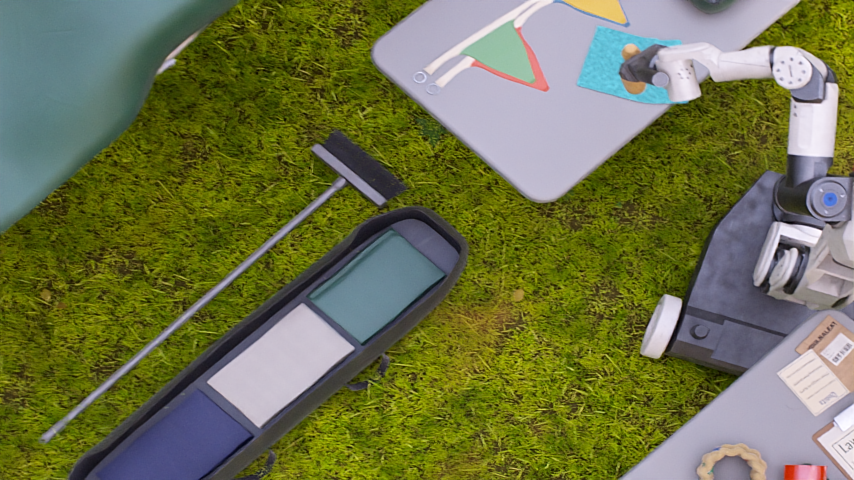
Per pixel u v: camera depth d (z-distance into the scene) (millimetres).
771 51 3017
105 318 4353
